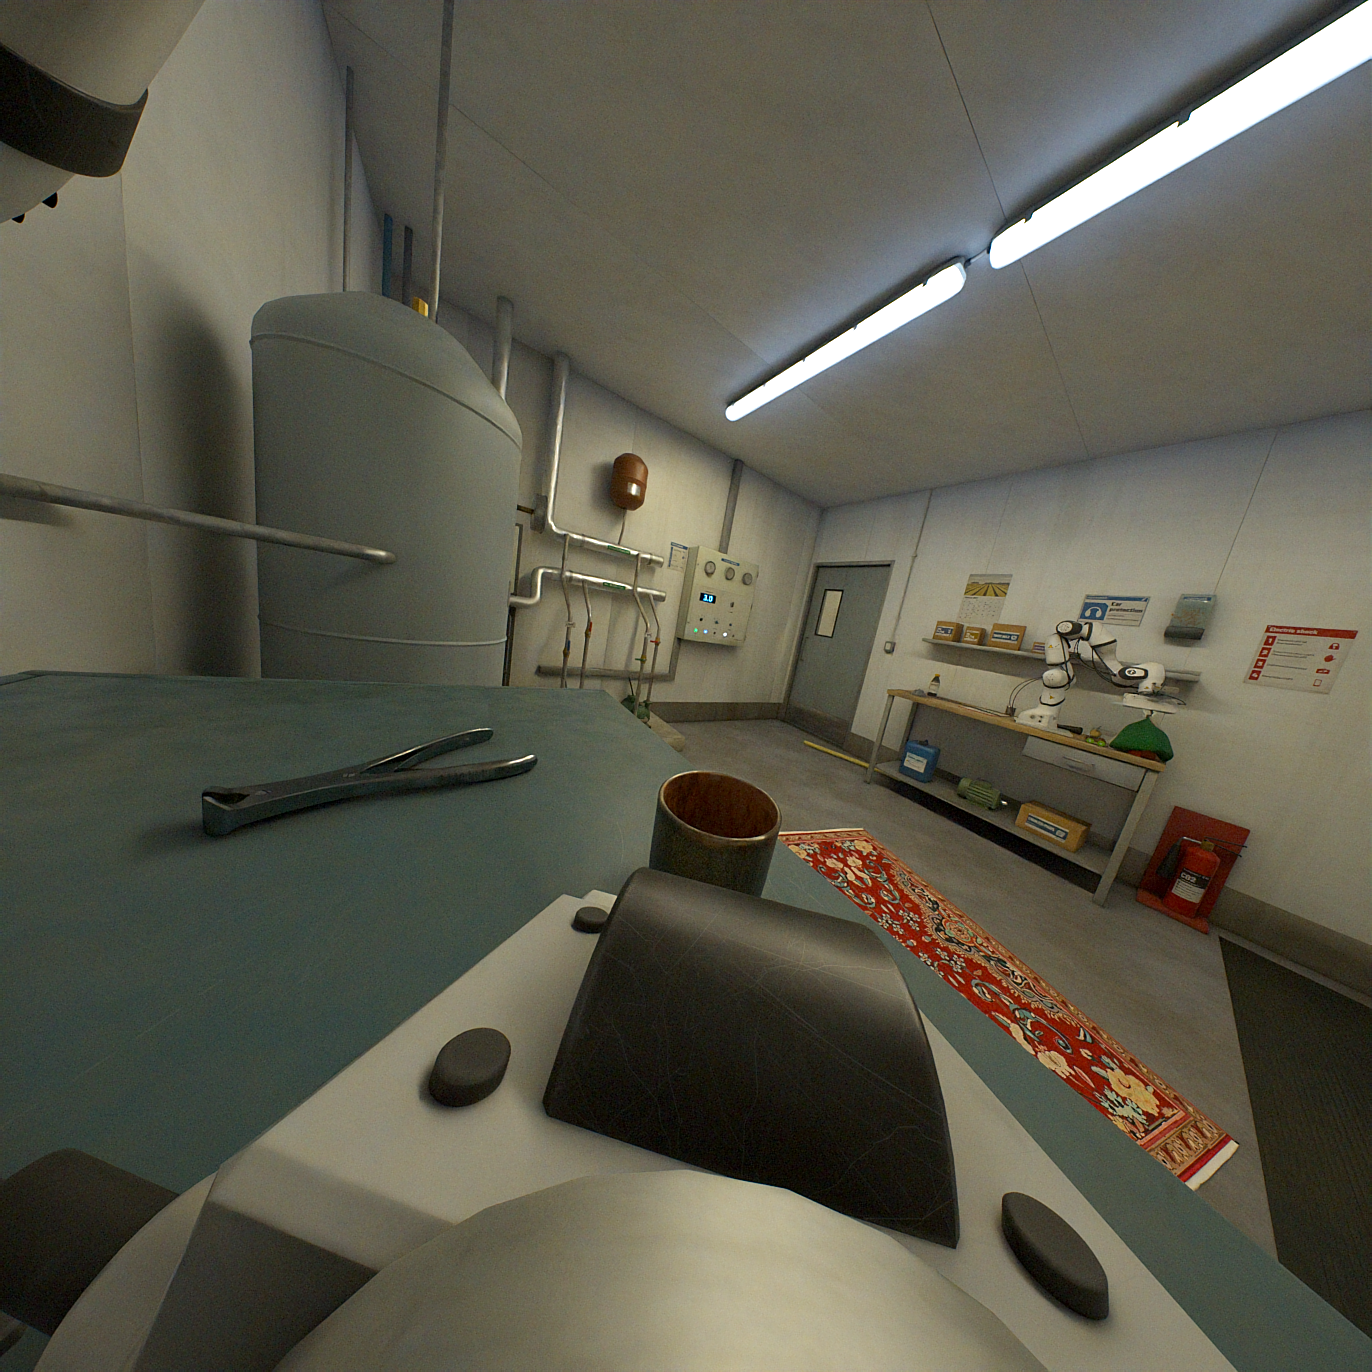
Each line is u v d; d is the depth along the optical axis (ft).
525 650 9.172
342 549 1.998
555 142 4.102
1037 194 3.753
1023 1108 0.515
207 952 0.526
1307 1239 2.539
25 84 0.201
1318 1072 3.835
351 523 2.260
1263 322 4.520
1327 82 2.577
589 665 10.230
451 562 2.637
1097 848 7.307
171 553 2.126
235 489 2.665
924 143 3.543
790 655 15.125
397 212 5.281
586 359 7.829
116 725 1.034
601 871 0.834
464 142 4.261
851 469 10.525
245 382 2.694
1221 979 5.012
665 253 5.164
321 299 2.097
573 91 3.649
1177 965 5.147
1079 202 3.538
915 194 3.957
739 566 11.645
